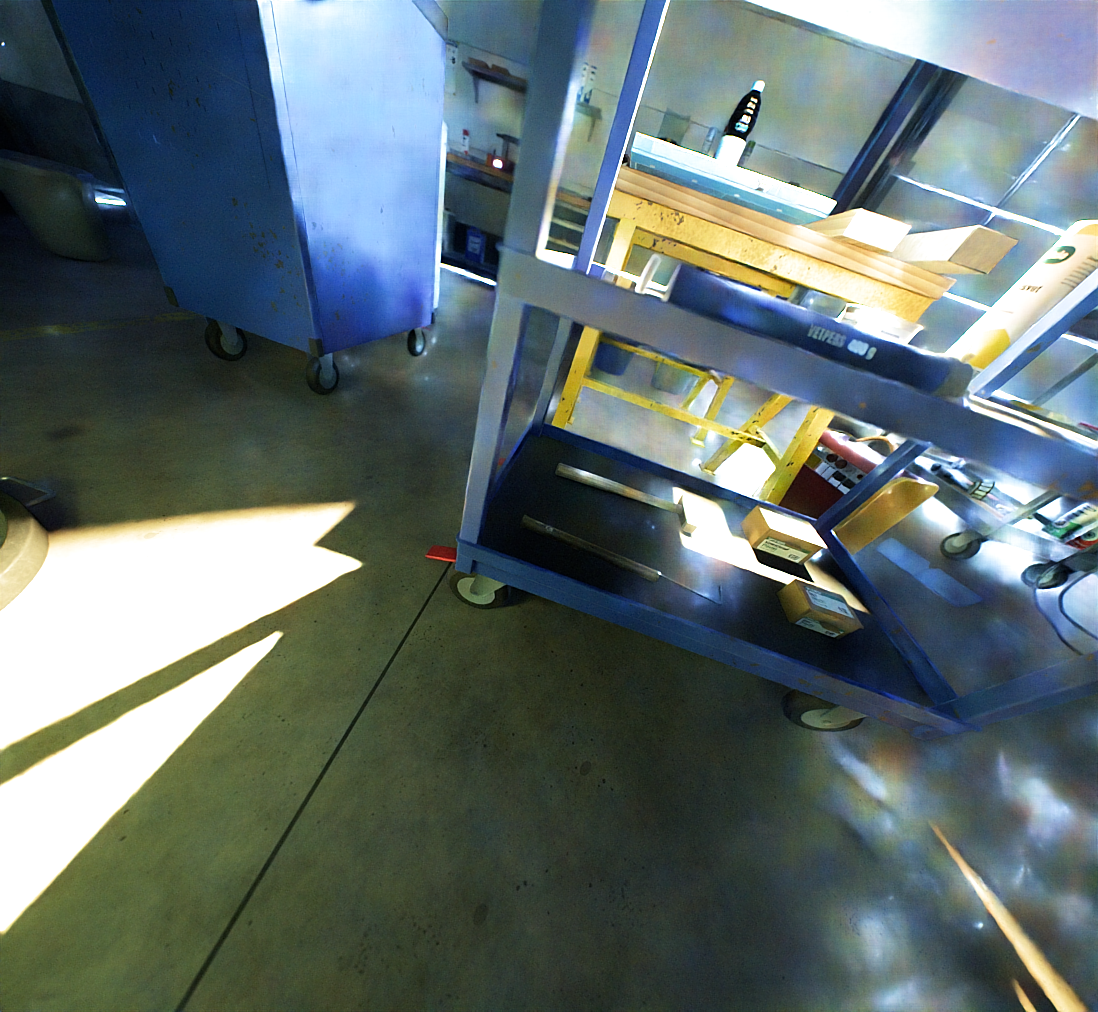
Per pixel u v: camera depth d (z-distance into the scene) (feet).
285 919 1.101
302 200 2.481
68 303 3.636
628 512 2.260
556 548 1.811
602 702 1.911
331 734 1.488
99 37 2.105
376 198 3.133
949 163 8.770
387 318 3.891
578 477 2.335
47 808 1.142
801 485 3.625
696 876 1.452
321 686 1.613
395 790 1.406
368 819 1.322
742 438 3.555
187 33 2.004
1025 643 3.568
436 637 1.941
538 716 1.767
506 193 11.285
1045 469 0.865
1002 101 8.058
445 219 11.011
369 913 1.154
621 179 2.519
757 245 2.602
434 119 3.503
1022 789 2.209
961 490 4.834
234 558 1.977
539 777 1.570
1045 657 3.467
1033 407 5.114
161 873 1.105
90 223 4.369
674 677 2.154
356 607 1.949
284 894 1.138
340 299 3.138
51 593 1.608
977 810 2.017
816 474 3.488
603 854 1.427
